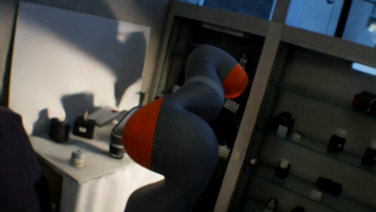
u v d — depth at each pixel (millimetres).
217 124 1990
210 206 2218
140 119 759
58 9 1273
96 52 1518
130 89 1804
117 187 1257
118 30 1606
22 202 1005
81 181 1083
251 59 2000
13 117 1119
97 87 1582
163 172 749
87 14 1411
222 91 960
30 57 1219
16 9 1120
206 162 739
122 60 1689
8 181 986
